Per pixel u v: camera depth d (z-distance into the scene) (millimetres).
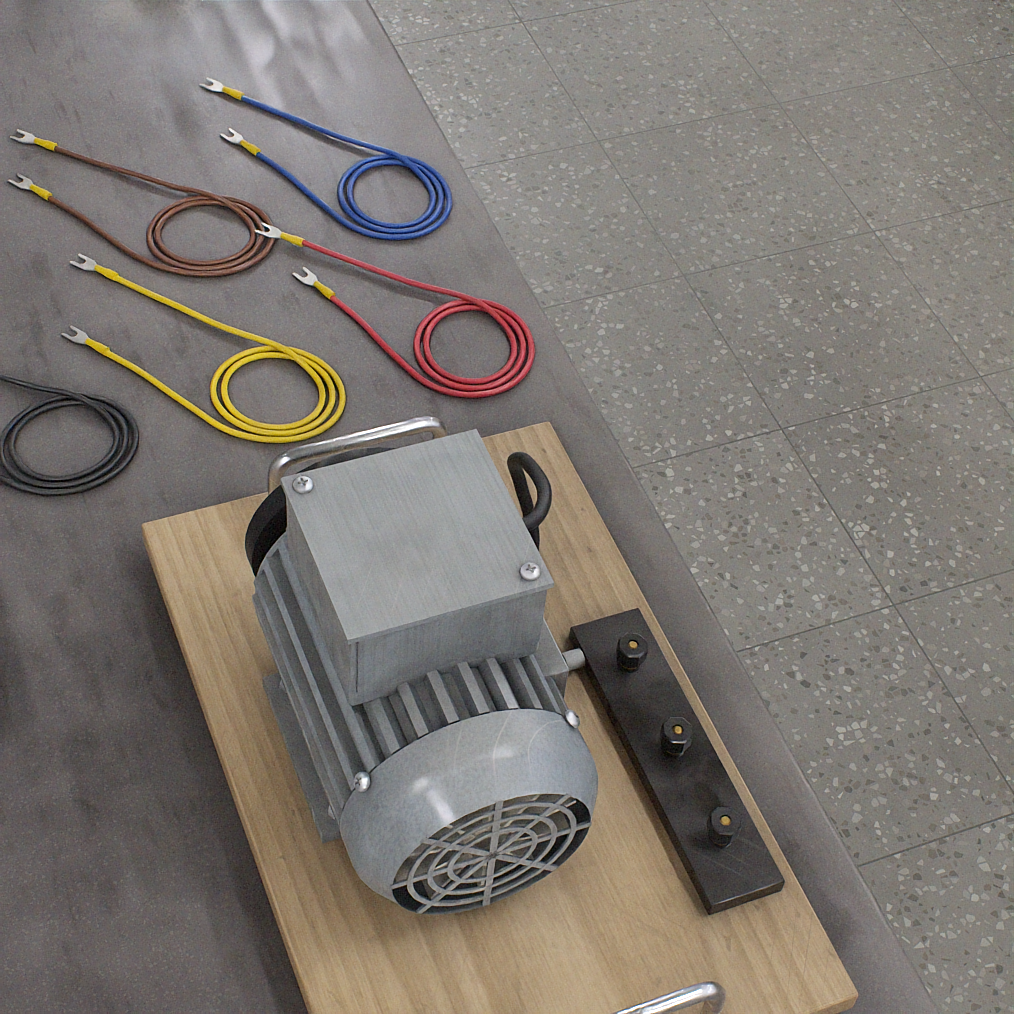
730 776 1118
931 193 2803
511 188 2750
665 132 2852
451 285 1402
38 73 1526
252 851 1082
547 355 1363
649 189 2768
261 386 1326
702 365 2548
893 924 2037
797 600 2306
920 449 2477
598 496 1282
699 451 2450
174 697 1159
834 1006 1034
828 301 2642
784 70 2967
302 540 988
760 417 2494
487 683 991
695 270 2665
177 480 1268
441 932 1043
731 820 1063
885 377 2556
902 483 2437
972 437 2496
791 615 2291
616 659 1152
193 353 1342
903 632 2286
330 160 1482
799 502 2406
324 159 1482
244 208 1435
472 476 1002
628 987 1029
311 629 1026
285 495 1078
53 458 1273
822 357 2572
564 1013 1017
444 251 1425
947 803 2137
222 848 1096
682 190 2771
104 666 1170
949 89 2963
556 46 2968
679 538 2356
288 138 1495
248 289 1386
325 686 1015
